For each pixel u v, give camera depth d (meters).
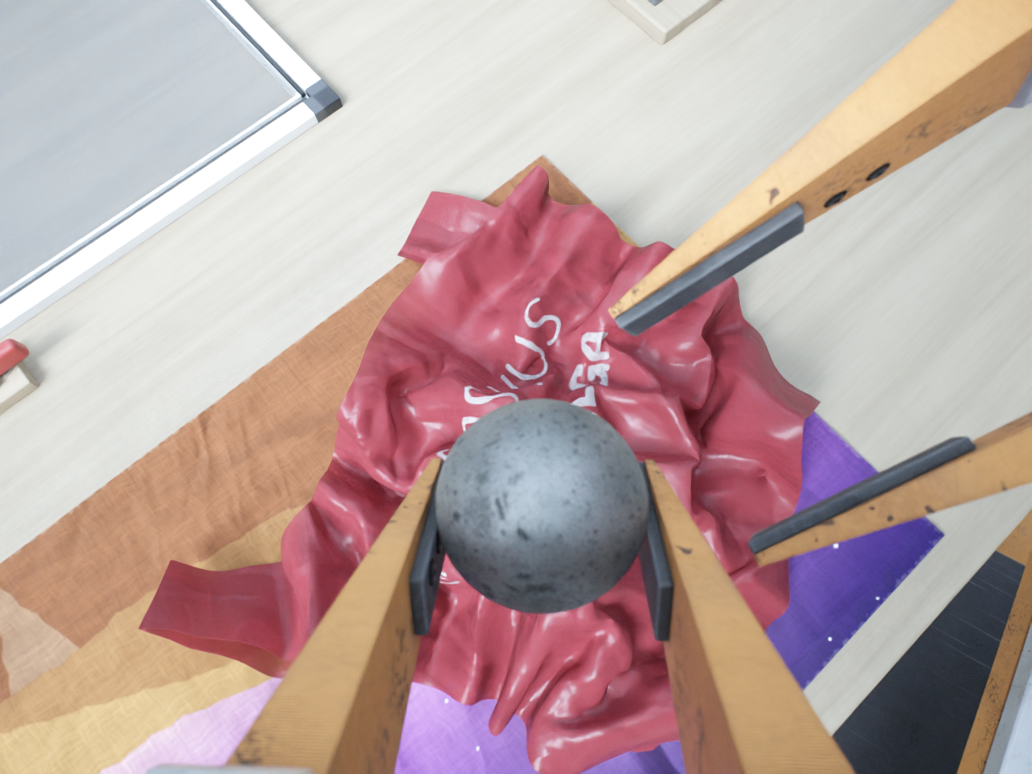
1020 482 0.082
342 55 0.427
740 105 0.416
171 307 0.373
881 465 0.347
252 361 0.363
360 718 0.069
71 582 0.327
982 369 0.363
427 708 0.310
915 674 0.813
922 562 0.332
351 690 0.068
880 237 0.387
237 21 0.428
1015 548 0.958
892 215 0.392
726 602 0.080
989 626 0.830
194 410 0.355
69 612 0.323
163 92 0.417
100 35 0.432
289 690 0.068
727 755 0.063
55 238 0.380
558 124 0.411
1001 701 0.452
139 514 0.337
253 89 0.410
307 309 0.373
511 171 0.401
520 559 0.091
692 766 0.079
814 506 0.100
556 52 0.428
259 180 0.398
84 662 0.316
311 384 0.358
